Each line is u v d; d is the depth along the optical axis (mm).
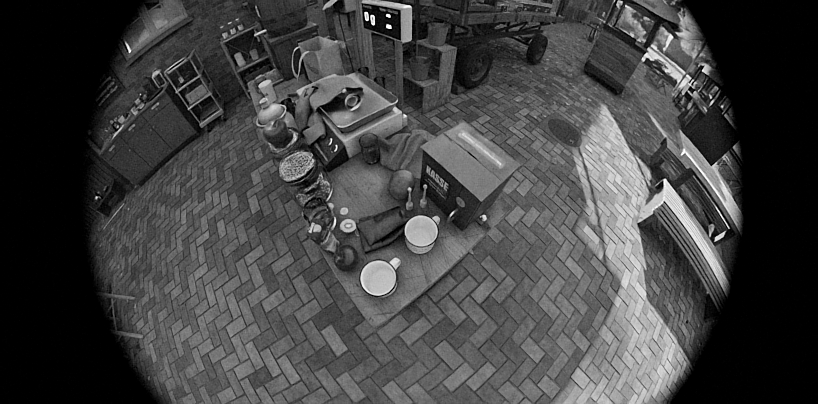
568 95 2725
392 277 548
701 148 2278
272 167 1835
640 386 716
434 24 1717
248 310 1156
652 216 1347
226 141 2066
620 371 850
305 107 755
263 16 782
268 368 960
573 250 1434
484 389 958
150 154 1620
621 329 1040
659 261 1297
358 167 747
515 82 2752
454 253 591
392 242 587
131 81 1111
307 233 446
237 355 968
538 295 1271
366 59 938
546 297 1258
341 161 742
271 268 1344
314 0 1896
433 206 670
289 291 1266
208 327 1027
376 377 1011
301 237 1482
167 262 1234
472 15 1563
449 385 986
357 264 539
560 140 2110
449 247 600
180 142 1940
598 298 1208
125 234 1286
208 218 1521
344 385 968
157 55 1252
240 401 778
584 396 818
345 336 1140
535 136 2120
